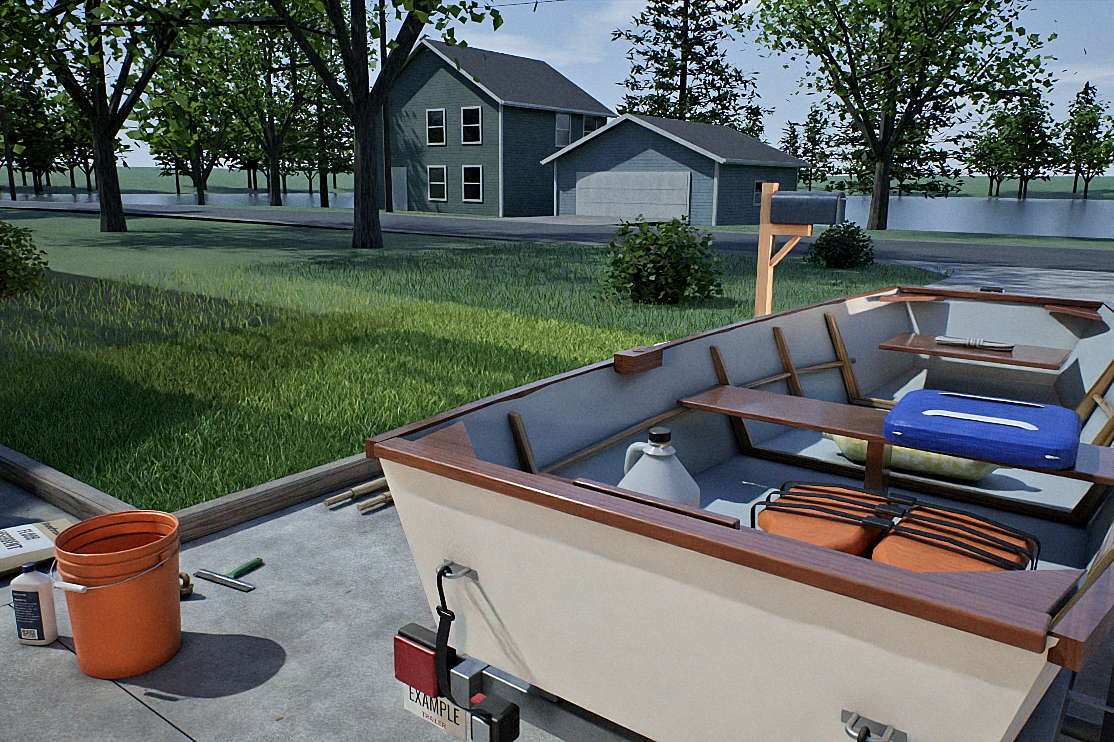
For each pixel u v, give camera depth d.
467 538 1.330
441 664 1.356
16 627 2.502
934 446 1.796
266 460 4.023
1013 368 2.939
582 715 1.468
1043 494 2.170
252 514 3.307
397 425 4.502
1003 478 2.284
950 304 3.093
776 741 1.072
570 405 1.930
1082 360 2.749
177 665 2.313
